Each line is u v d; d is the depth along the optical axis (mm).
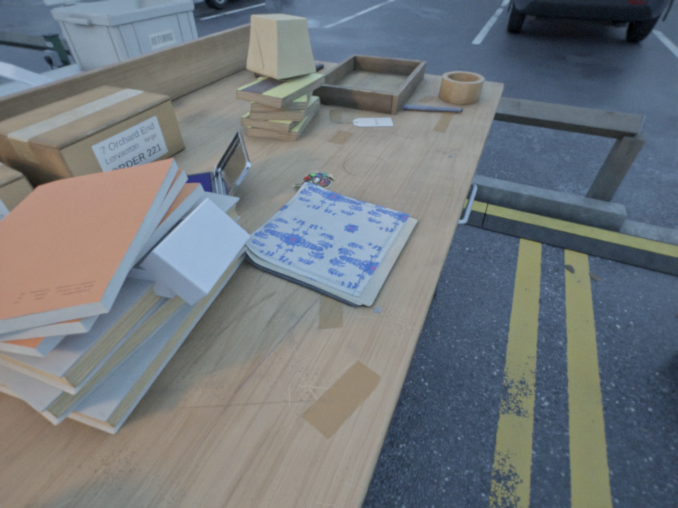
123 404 306
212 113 837
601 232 1759
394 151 686
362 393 325
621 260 1664
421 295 413
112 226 294
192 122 797
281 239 481
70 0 1377
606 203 1854
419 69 944
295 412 313
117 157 569
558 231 1775
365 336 371
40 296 234
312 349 360
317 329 378
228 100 902
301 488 270
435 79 1023
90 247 273
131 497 266
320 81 761
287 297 412
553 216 1913
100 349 281
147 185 345
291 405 317
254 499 265
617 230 1817
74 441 296
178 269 291
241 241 348
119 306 292
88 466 282
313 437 297
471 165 644
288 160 661
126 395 298
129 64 775
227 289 422
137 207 314
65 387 268
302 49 718
